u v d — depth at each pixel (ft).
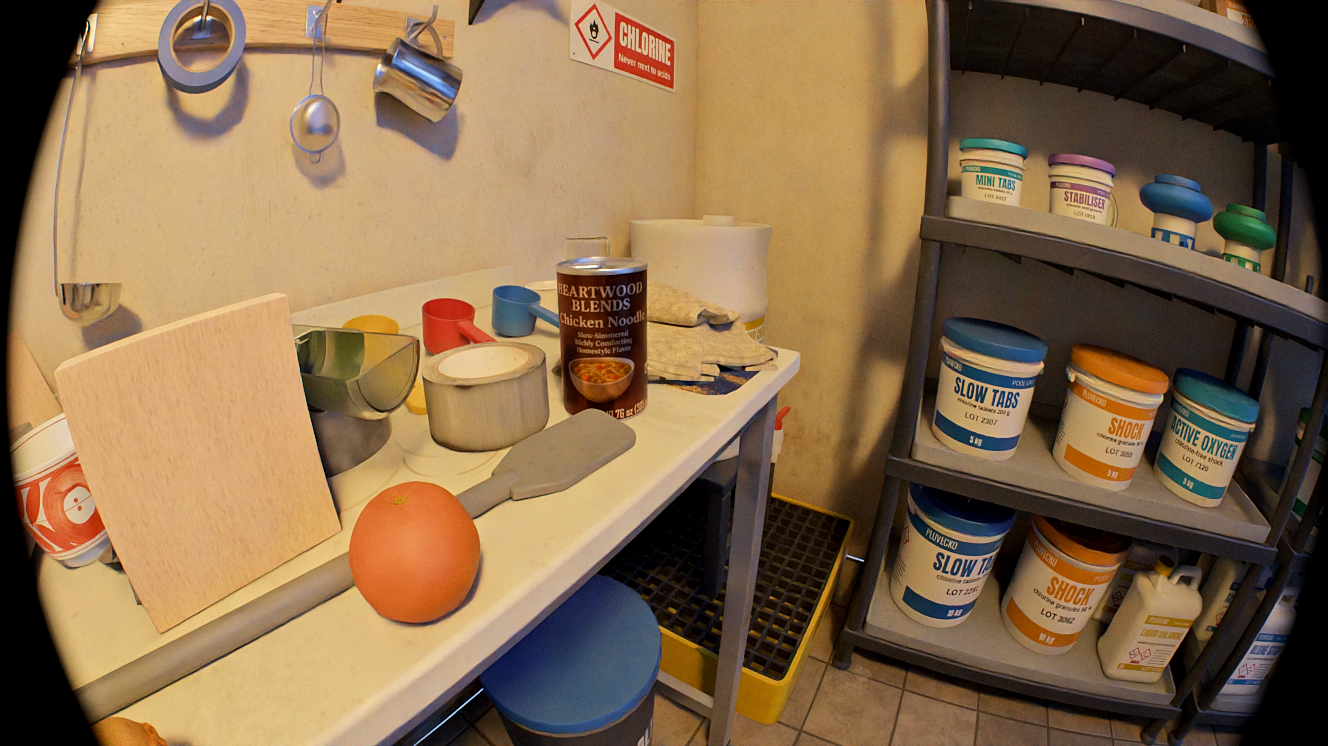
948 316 3.458
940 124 2.038
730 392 1.433
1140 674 1.933
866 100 3.352
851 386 4.093
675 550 3.951
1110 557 2.107
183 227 1.127
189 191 1.116
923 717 2.693
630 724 1.999
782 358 1.753
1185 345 2.259
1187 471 1.789
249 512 0.563
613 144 3.307
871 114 3.366
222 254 1.304
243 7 1.034
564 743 1.832
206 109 1.083
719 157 4.217
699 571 3.705
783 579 3.592
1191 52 1.098
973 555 2.715
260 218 1.423
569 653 2.125
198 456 0.479
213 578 0.495
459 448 1.047
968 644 2.785
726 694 2.402
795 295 4.178
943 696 2.824
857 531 4.392
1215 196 1.827
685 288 2.953
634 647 2.187
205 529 0.488
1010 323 3.168
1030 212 1.898
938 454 2.496
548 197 2.879
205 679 0.370
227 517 0.525
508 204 2.616
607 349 1.163
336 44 1.456
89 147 0.675
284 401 0.615
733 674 2.323
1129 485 2.071
